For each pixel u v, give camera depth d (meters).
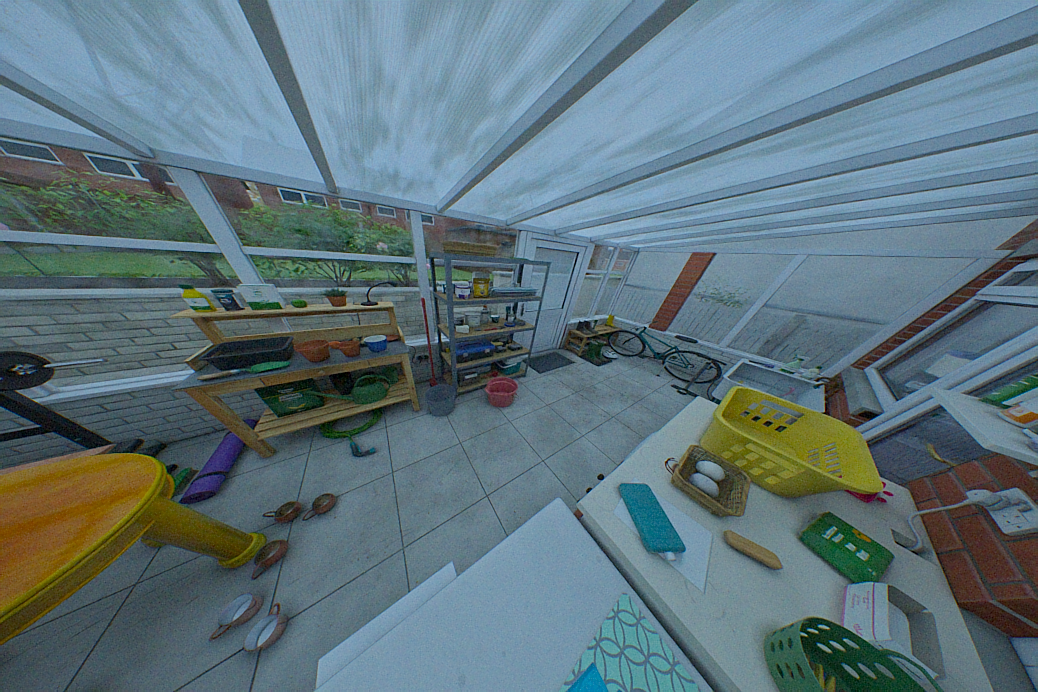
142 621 0.732
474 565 0.473
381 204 1.296
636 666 0.366
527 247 2.015
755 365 2.149
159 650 0.684
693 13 0.389
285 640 0.720
